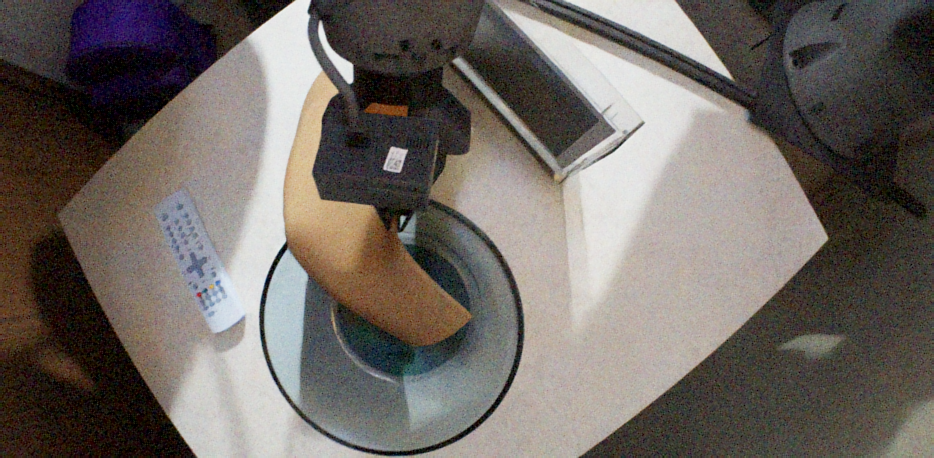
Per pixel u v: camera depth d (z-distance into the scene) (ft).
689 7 4.643
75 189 3.239
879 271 2.655
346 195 1.047
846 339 2.413
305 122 1.632
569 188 2.169
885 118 1.717
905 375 1.774
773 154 2.178
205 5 4.630
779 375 2.665
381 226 1.590
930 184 2.848
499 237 2.162
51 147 3.149
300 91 2.180
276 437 2.129
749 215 2.168
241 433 2.128
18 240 2.339
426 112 1.184
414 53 0.975
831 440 1.864
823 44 1.862
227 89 2.179
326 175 0.988
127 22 3.347
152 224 2.158
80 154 3.541
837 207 3.955
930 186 2.829
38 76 3.301
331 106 1.238
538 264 2.159
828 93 1.893
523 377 2.143
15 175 2.565
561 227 2.164
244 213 2.161
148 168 2.167
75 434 1.993
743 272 2.160
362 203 1.070
